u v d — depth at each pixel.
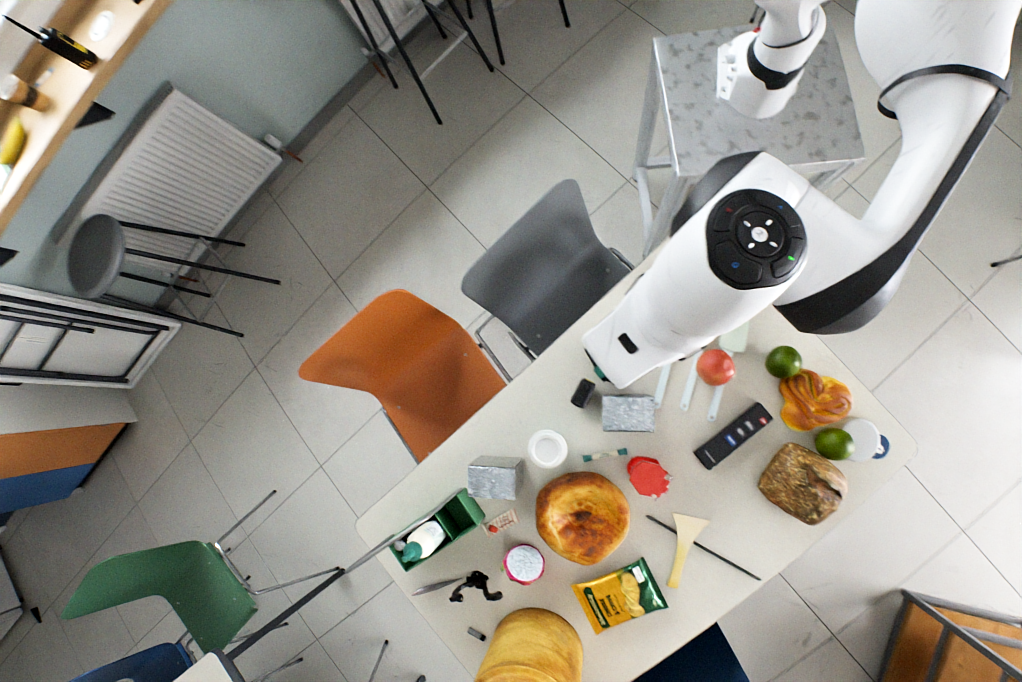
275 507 1.949
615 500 0.867
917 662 1.250
